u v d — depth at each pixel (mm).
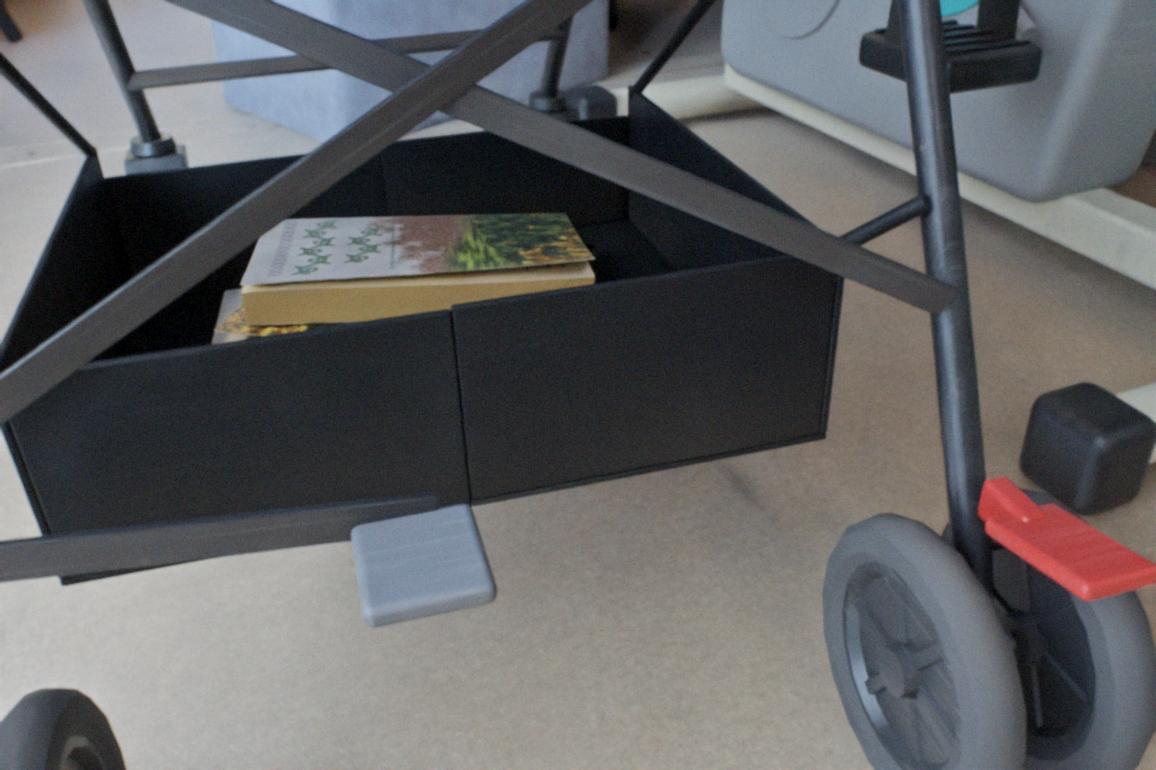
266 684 545
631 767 493
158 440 395
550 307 414
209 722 524
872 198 1132
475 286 497
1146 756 487
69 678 552
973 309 896
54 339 328
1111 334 850
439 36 796
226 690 542
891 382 794
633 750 502
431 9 1336
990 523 402
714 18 1982
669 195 384
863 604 479
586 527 652
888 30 753
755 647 559
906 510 657
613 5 1865
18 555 332
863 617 479
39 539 333
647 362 440
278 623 585
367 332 397
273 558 635
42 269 455
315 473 422
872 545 445
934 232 423
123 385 380
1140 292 916
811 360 464
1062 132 817
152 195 634
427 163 672
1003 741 385
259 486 418
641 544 636
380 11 1286
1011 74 729
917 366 814
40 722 354
